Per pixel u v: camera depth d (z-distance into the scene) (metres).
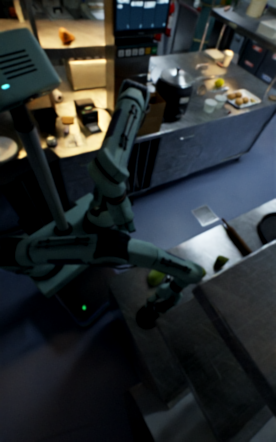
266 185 2.931
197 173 2.904
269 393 0.236
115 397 1.532
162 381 0.873
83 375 1.577
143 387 1.350
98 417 1.469
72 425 1.436
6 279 1.880
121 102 0.574
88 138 1.647
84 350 1.661
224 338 0.276
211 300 0.275
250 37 2.204
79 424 1.442
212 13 2.459
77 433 1.420
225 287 0.286
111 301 1.241
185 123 1.910
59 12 2.921
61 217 0.930
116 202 0.568
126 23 1.298
